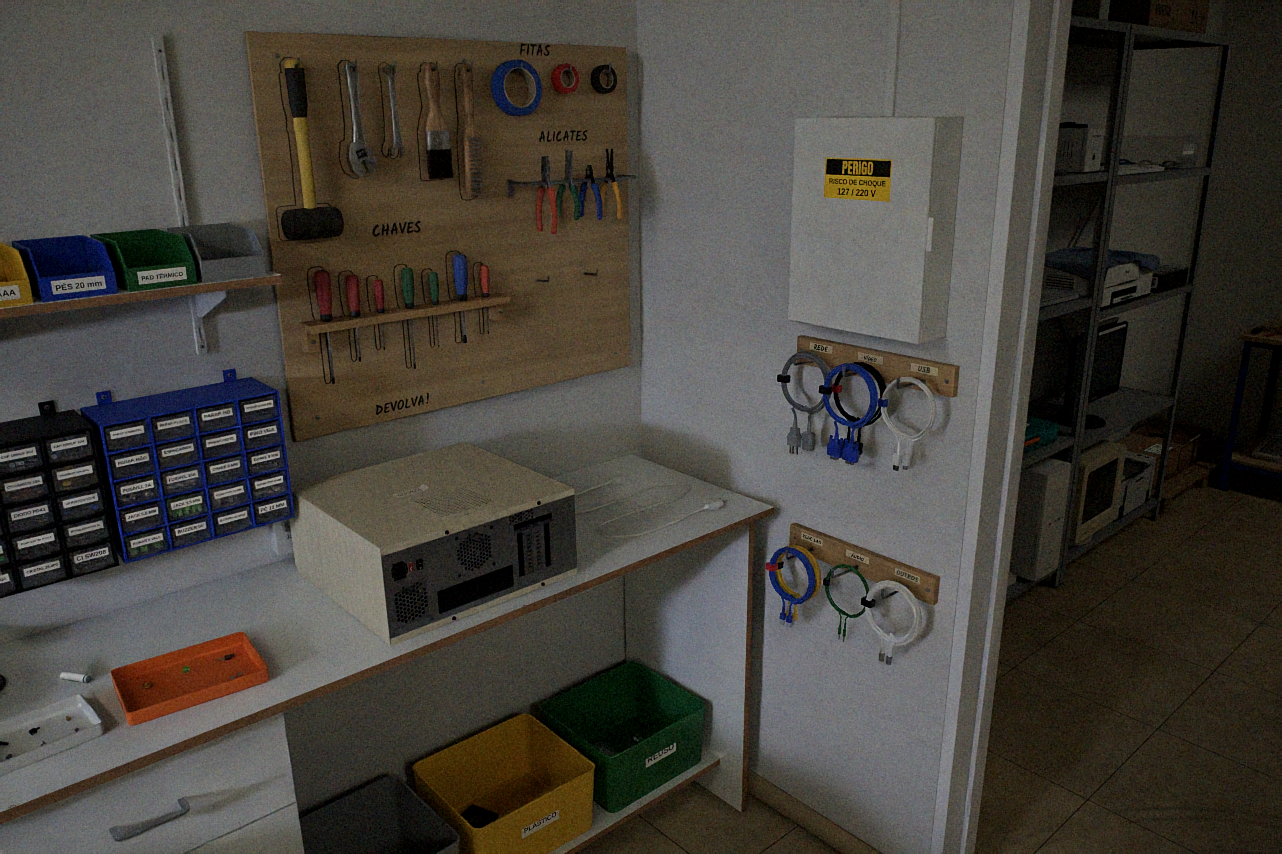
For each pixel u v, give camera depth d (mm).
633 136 2339
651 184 2350
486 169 2056
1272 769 2591
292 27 1755
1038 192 1715
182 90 1657
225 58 1692
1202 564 3784
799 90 1963
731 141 2129
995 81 1652
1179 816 2425
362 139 1828
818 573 2113
